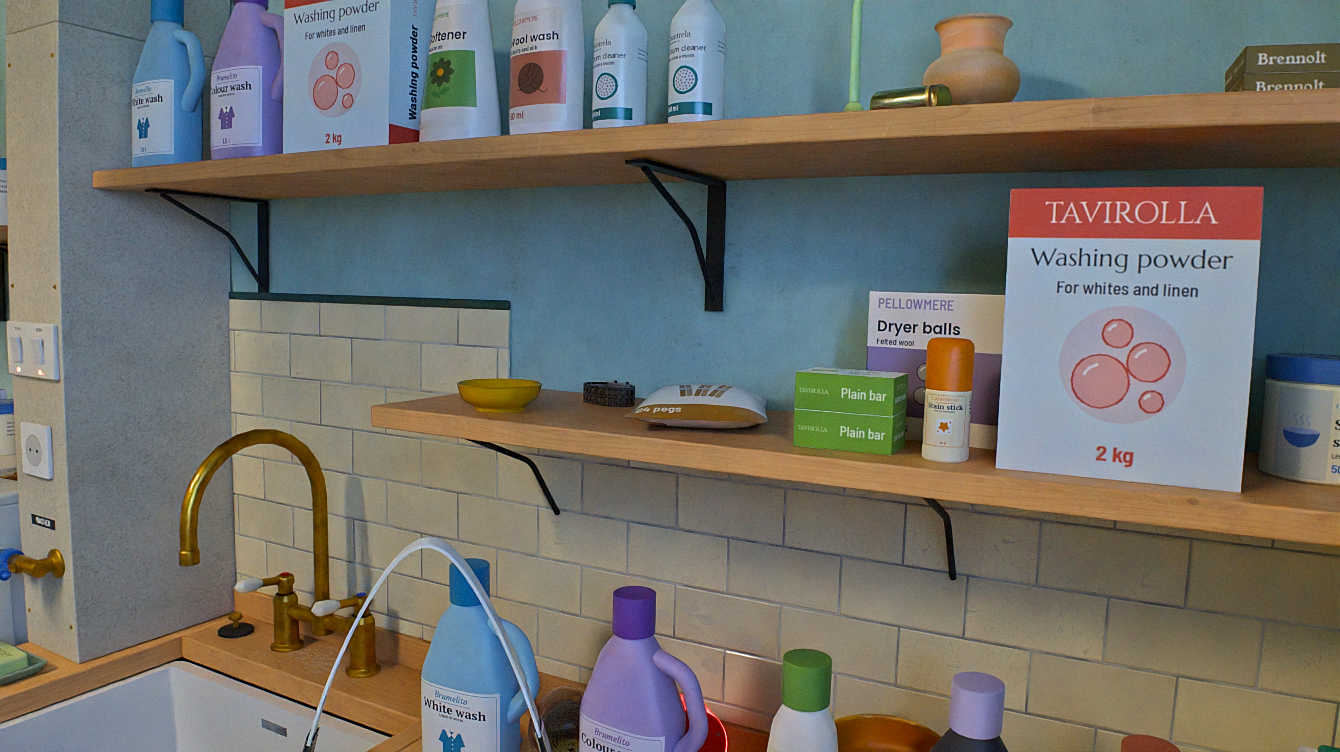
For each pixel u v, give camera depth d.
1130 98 0.682
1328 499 0.662
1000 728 0.804
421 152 1.016
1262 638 0.871
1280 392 0.740
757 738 1.132
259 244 1.516
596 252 1.212
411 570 1.401
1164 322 0.698
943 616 1.021
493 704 1.035
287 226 1.491
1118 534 0.929
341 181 1.211
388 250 1.387
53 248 1.303
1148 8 0.888
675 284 1.160
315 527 1.400
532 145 0.944
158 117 1.309
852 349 1.058
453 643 1.051
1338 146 0.712
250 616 1.586
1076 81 0.925
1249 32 0.848
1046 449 0.745
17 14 1.319
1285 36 0.834
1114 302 0.714
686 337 1.158
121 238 1.383
